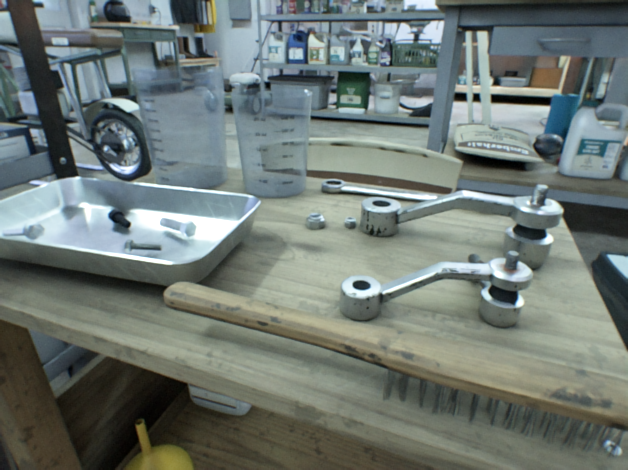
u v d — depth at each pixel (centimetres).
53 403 44.3
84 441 57.2
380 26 571.7
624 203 141.2
